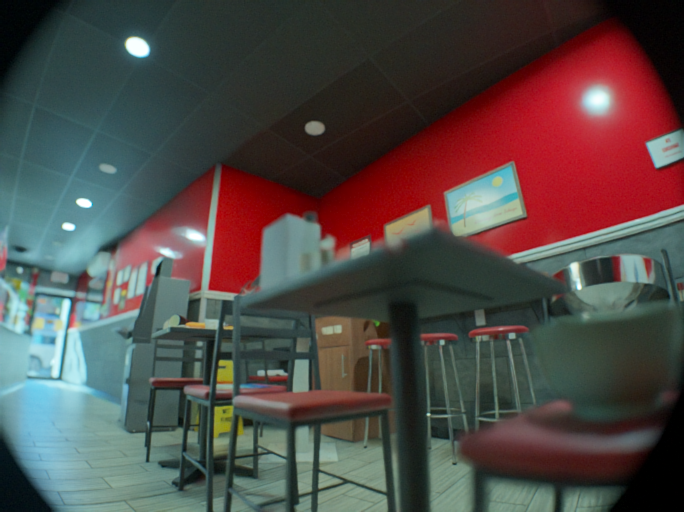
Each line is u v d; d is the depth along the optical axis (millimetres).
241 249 3490
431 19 2035
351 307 839
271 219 3833
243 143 3285
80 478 1332
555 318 1664
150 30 2036
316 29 2118
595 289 1356
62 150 3199
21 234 5310
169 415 2694
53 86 2374
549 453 333
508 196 2318
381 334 2838
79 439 2076
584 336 414
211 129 3066
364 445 2204
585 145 1939
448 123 2885
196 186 3832
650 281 1186
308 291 686
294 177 3907
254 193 3777
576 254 1898
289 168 3717
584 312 1459
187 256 3542
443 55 2311
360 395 1020
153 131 3044
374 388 2630
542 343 485
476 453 397
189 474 1476
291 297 745
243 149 3378
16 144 2997
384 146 3368
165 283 2970
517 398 1560
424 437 687
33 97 2440
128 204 4445
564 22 1950
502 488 1312
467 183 2607
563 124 2071
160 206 4539
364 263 513
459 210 2633
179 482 1360
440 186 2838
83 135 3009
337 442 2388
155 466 1677
